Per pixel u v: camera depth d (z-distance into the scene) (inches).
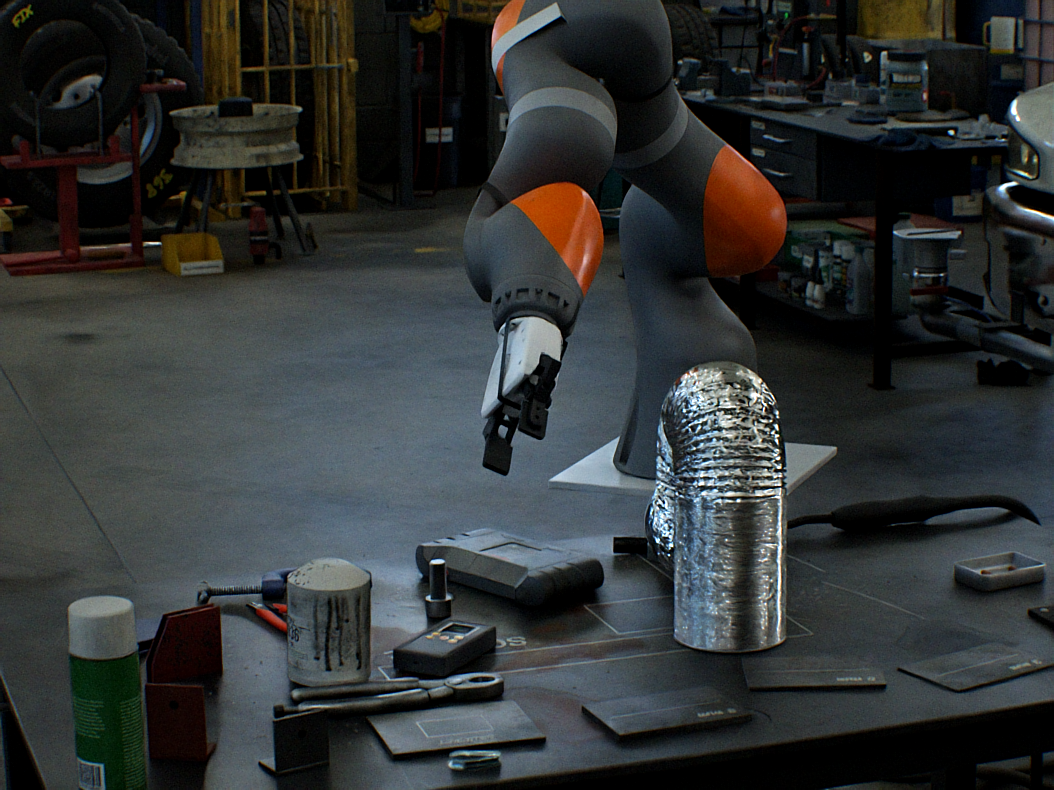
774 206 134.32
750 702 102.56
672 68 127.35
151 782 94.15
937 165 339.40
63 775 94.82
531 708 102.30
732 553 107.93
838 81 375.70
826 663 106.73
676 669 106.96
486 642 109.30
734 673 106.28
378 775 94.88
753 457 107.76
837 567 121.86
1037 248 250.78
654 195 132.09
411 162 490.25
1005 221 257.19
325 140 506.56
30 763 117.72
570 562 117.84
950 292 353.57
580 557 118.67
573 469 139.48
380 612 115.67
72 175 425.02
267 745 98.20
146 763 96.18
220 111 434.30
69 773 95.04
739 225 132.96
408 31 484.63
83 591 119.27
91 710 90.14
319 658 104.25
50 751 97.44
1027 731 103.05
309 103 481.55
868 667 106.06
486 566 118.68
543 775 94.78
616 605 116.30
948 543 125.70
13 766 117.47
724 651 108.82
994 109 557.79
